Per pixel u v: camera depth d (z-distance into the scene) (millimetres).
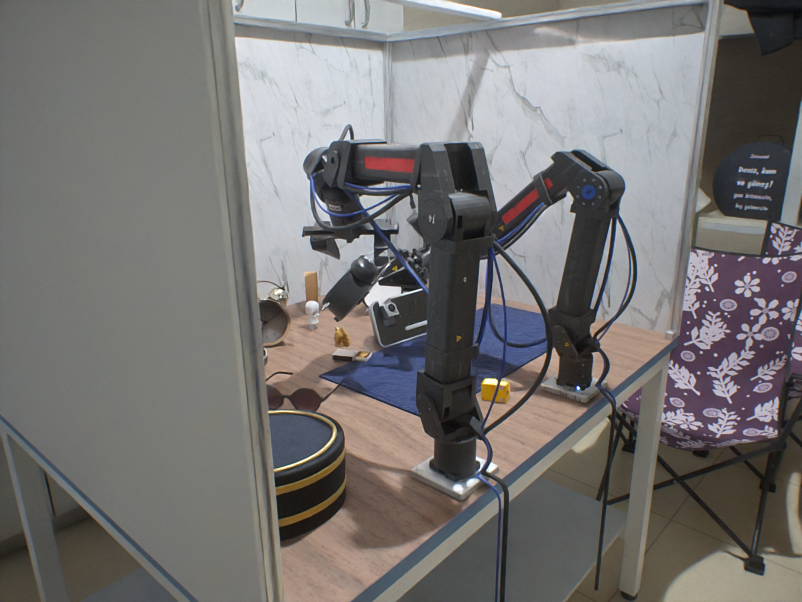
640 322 1459
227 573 583
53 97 595
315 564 702
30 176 690
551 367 1241
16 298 840
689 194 1304
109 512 785
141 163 506
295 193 1626
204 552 609
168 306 534
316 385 1173
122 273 583
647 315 1443
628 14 1315
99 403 713
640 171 1376
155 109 470
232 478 529
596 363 1257
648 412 1444
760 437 1822
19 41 619
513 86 1537
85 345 699
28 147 673
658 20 1279
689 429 1929
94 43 512
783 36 2375
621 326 1474
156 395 597
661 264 1393
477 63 1590
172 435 594
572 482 2127
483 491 834
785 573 1693
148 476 663
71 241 653
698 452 2281
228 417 508
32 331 826
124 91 496
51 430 878
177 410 572
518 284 1666
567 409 1063
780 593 1623
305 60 1569
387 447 949
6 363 961
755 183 2626
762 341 1964
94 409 730
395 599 731
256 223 1550
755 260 1984
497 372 1211
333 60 1638
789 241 2365
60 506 1834
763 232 2596
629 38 1325
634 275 1075
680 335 2107
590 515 1586
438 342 800
